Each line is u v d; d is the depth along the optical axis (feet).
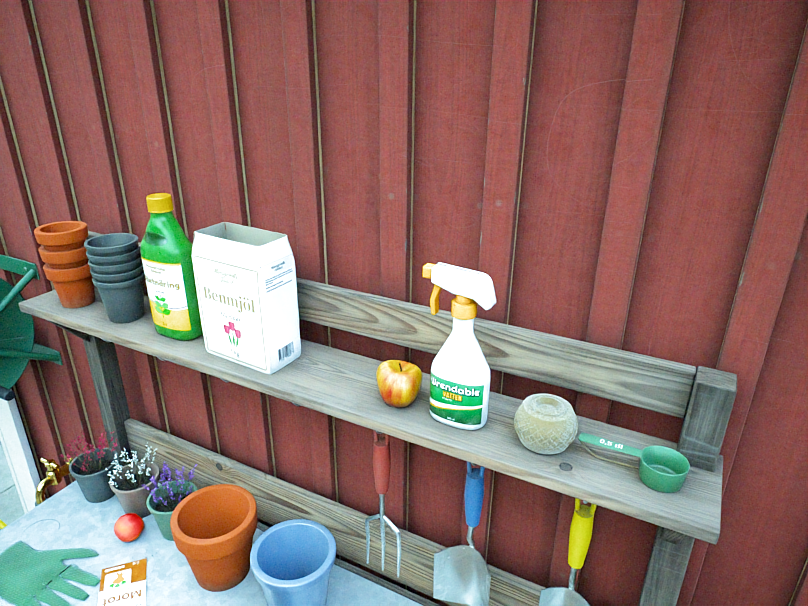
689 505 2.225
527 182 2.612
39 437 5.891
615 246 2.461
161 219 3.157
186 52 3.248
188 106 3.384
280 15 2.890
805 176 2.064
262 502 4.106
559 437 2.406
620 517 3.018
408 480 3.641
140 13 3.209
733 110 2.154
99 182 3.894
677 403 2.439
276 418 4.031
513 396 3.057
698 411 2.332
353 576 3.761
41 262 4.613
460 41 2.527
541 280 2.750
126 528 3.938
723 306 2.415
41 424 5.601
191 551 3.403
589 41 2.294
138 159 3.742
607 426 2.677
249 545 3.647
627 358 2.471
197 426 4.386
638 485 2.323
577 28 2.297
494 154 2.563
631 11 2.192
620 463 2.430
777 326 2.347
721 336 2.462
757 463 2.584
